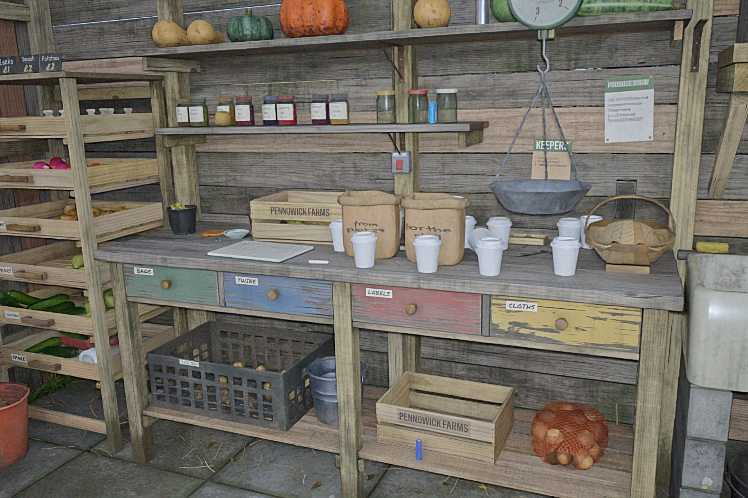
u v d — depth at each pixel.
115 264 2.335
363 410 2.447
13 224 2.523
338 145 2.549
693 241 2.133
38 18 2.898
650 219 2.169
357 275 1.919
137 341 2.425
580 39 2.129
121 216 2.594
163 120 2.726
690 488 1.766
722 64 1.789
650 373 1.693
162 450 2.613
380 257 2.049
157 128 2.530
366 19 2.392
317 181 2.620
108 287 2.547
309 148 2.601
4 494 2.342
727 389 1.662
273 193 2.713
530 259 1.998
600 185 2.206
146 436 2.504
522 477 1.965
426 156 2.420
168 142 2.556
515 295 1.746
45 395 3.155
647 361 1.689
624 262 1.790
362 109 2.477
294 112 2.374
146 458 2.511
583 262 1.944
